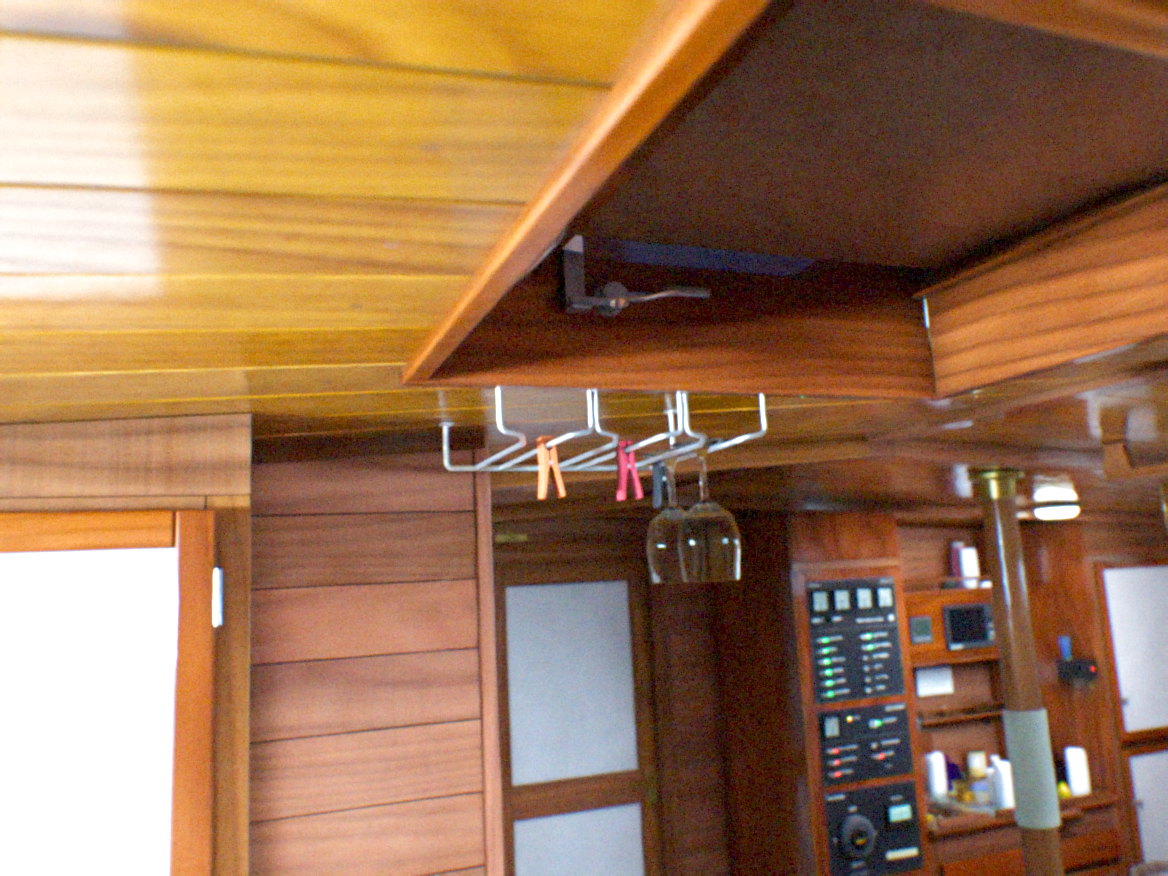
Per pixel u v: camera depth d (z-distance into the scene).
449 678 1.145
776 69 0.560
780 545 3.434
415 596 1.147
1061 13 0.304
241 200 0.418
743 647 3.674
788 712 3.373
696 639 3.866
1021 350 0.902
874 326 0.998
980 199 0.795
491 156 0.403
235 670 0.867
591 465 1.182
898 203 0.794
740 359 0.928
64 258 0.462
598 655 3.735
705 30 0.303
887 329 1.004
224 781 0.848
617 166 0.401
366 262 0.519
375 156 0.390
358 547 1.131
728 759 3.775
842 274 0.994
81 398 0.768
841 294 0.989
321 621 1.101
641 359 0.887
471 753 1.139
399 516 1.156
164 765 0.819
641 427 1.369
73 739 0.797
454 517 1.181
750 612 3.627
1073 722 3.946
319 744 1.077
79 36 0.289
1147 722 3.860
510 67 0.332
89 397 0.768
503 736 3.531
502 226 0.488
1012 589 2.476
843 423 1.634
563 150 0.405
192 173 0.386
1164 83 0.589
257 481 1.102
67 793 0.789
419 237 0.490
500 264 0.518
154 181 0.389
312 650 1.092
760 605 3.559
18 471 0.830
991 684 4.374
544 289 0.862
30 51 0.290
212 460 0.891
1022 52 0.544
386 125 0.365
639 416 1.250
